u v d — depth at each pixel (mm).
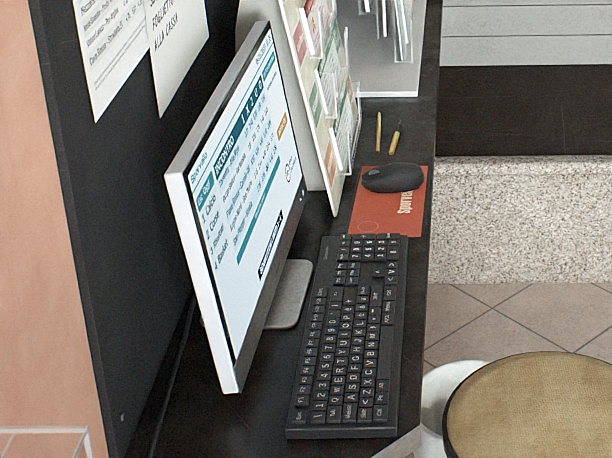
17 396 1030
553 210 3224
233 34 1933
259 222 1528
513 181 3188
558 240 3263
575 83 3101
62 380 1143
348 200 1860
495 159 3175
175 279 1537
